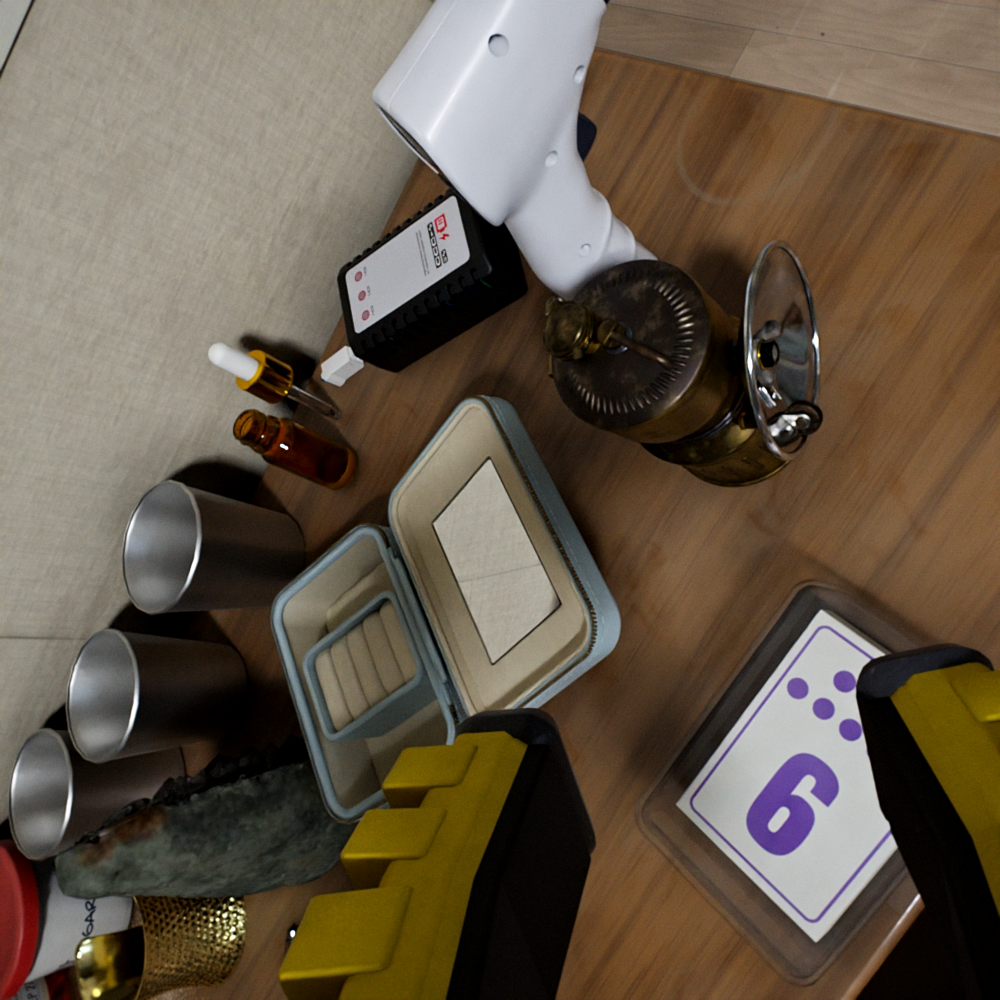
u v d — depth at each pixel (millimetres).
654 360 227
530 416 377
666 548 326
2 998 438
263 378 404
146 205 380
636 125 367
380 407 436
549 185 270
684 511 324
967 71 1049
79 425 411
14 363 377
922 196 289
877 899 264
